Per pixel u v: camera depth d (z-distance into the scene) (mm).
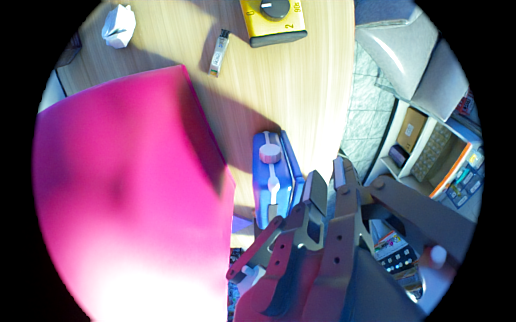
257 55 158
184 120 151
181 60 153
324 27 126
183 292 86
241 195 356
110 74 138
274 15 81
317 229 84
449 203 625
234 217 414
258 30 100
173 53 144
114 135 61
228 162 282
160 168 106
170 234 100
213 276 138
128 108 73
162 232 92
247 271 73
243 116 219
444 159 661
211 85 183
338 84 181
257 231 380
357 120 1145
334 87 184
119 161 65
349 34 126
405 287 931
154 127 99
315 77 176
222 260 170
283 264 53
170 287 77
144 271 63
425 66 368
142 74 86
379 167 1433
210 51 150
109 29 74
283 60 162
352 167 82
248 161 282
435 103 385
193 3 100
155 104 101
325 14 112
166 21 110
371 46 444
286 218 97
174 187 121
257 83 185
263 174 154
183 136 148
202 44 142
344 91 187
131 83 74
